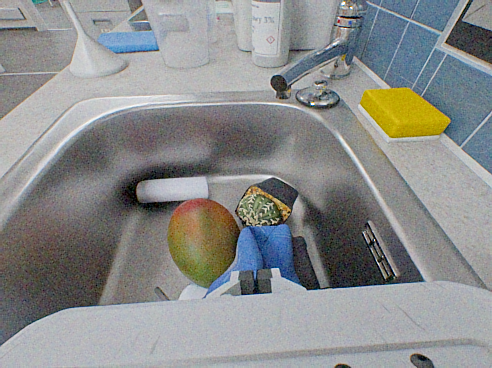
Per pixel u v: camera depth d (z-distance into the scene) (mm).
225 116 386
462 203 226
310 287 271
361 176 259
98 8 1746
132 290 336
